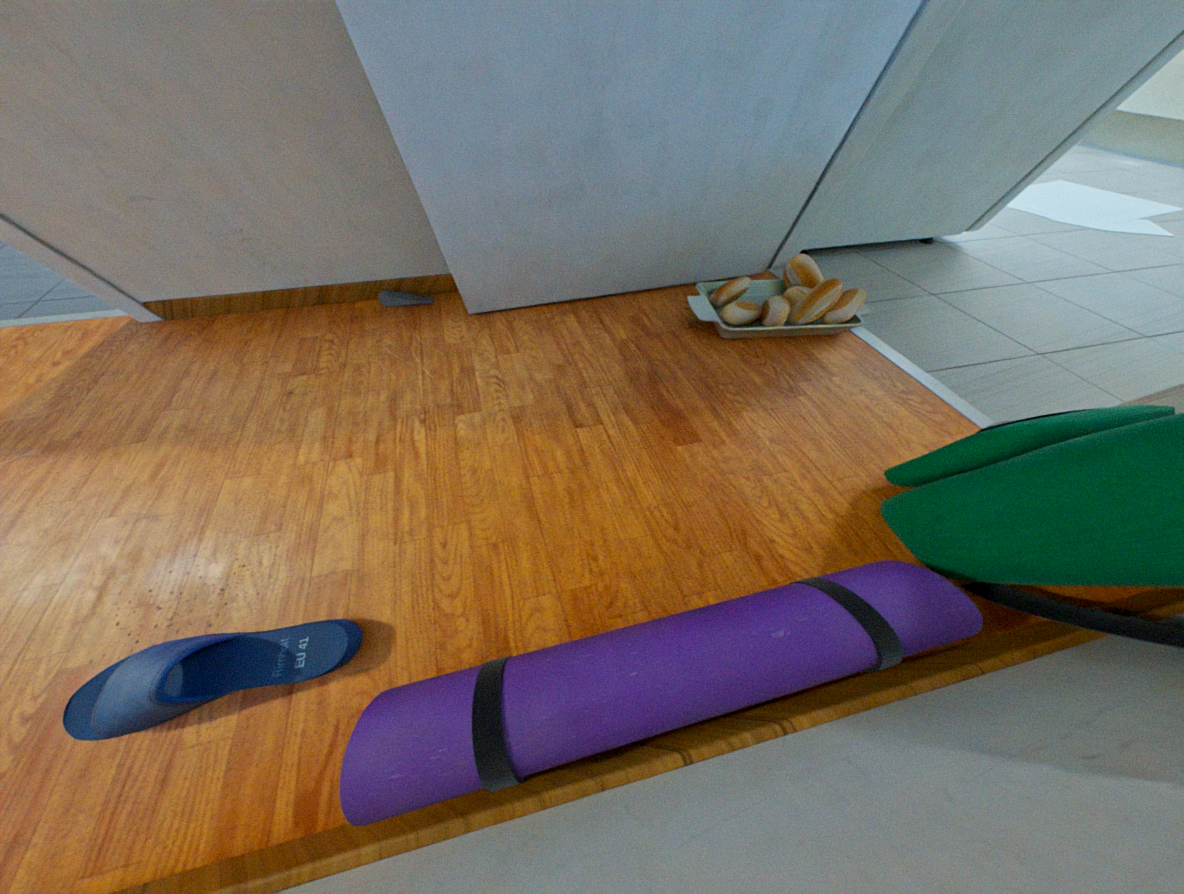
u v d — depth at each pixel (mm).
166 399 597
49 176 507
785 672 277
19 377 629
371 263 728
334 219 636
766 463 524
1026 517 303
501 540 446
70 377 630
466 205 550
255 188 570
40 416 571
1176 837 152
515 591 408
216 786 305
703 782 259
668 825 224
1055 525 286
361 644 373
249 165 542
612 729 256
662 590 410
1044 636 351
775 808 218
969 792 199
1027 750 220
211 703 341
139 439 543
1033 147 762
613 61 440
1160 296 836
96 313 753
